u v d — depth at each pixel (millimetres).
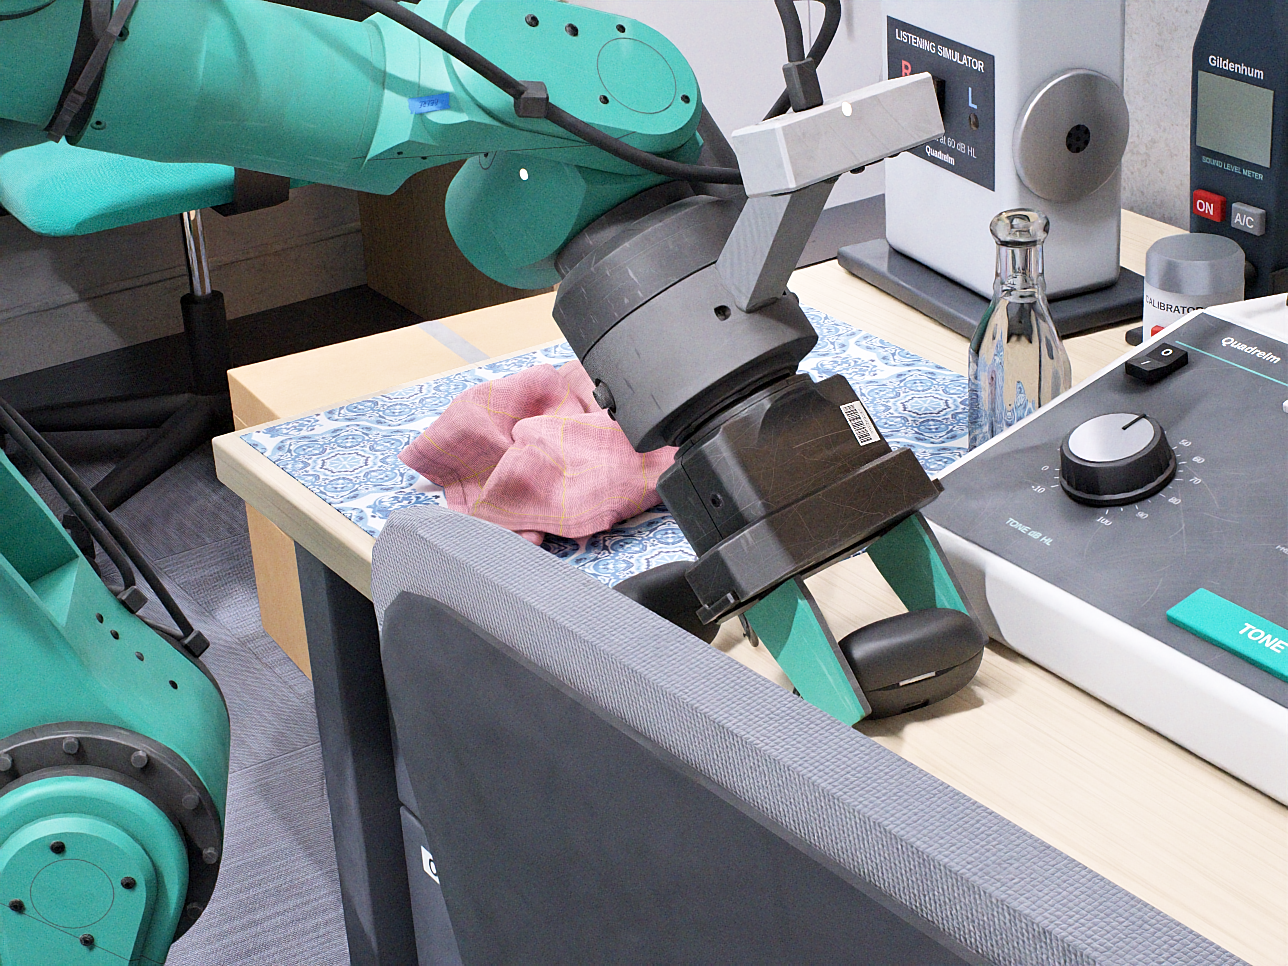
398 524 575
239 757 2442
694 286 959
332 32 941
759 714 478
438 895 1332
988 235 1336
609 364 974
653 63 976
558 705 528
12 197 2649
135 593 1308
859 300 1415
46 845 1195
